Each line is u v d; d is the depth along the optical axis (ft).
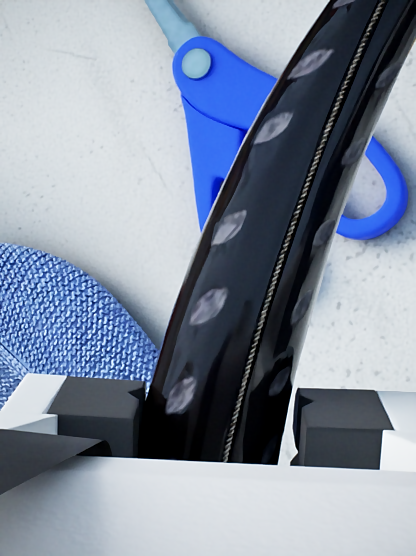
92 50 1.321
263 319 0.350
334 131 0.349
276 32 1.208
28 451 0.209
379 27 0.349
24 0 1.378
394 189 1.093
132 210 1.271
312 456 0.334
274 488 0.204
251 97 1.171
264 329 0.351
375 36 0.349
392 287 1.117
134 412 0.340
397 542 0.183
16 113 1.364
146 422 0.367
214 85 1.191
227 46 1.235
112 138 1.294
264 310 0.350
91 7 1.328
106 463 0.218
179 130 1.252
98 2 1.324
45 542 0.177
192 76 1.197
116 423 0.333
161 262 1.246
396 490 0.206
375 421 0.340
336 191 0.355
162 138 1.262
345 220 1.113
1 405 1.217
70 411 0.337
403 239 1.117
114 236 1.278
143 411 0.373
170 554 0.175
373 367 1.117
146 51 1.284
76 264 1.299
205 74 1.193
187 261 1.230
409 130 1.125
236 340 0.349
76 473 0.208
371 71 0.350
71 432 0.334
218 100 1.187
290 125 0.350
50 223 1.323
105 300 1.216
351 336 1.132
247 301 0.349
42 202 1.332
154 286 1.247
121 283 1.267
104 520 0.187
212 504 0.196
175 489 0.202
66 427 0.334
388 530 0.187
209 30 1.248
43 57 1.354
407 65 1.133
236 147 1.179
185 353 0.356
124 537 0.180
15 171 1.356
